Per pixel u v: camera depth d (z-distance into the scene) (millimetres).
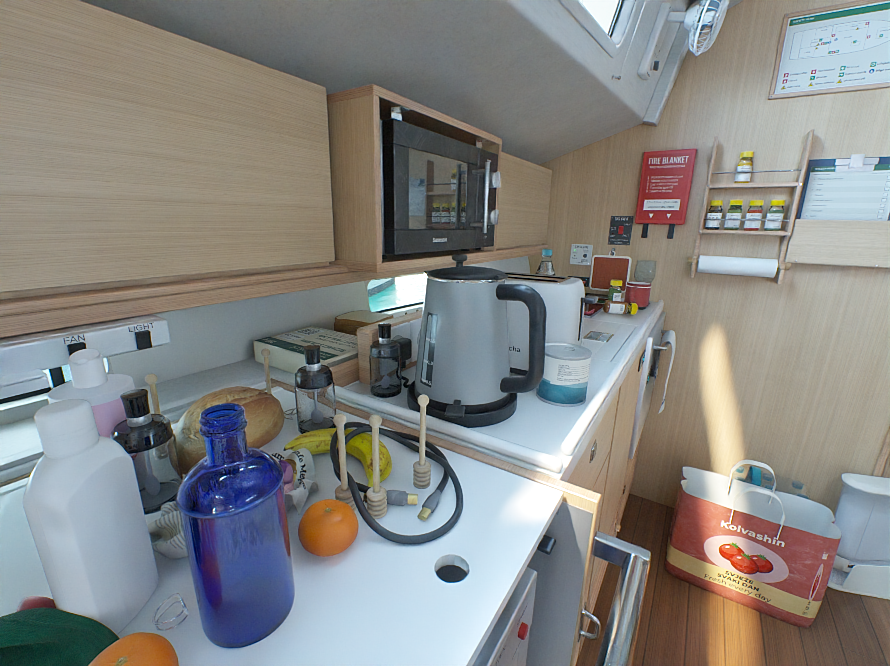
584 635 484
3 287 408
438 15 657
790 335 1405
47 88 412
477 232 1034
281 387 719
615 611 361
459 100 976
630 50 1119
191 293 570
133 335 485
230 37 593
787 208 1338
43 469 243
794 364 1416
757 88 1314
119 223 483
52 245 435
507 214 1406
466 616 303
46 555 249
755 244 1406
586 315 1297
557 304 721
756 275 1356
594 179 1647
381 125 731
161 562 345
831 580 1367
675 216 1481
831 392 1376
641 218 1543
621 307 1334
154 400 479
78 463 251
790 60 1253
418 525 394
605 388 690
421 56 759
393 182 740
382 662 269
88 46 433
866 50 1159
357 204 747
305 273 713
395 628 293
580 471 607
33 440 519
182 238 545
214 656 270
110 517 270
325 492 440
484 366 579
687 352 1596
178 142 523
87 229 458
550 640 507
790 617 1224
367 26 642
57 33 411
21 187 408
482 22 702
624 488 1392
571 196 1711
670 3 1200
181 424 459
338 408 642
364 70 759
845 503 1312
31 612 261
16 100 394
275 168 644
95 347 454
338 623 295
